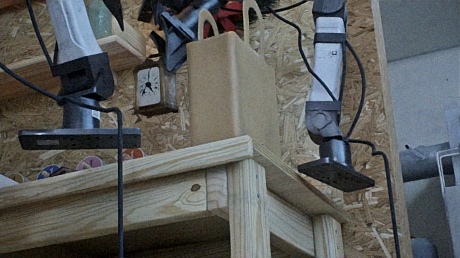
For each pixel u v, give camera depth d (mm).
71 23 1457
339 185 1731
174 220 1507
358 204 1928
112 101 2285
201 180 1484
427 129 4523
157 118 2206
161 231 1911
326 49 1767
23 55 2475
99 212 1551
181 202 1486
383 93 1996
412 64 4678
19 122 2399
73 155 2281
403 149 4543
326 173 1656
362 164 1955
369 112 1989
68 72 1463
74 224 1566
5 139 2400
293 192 1693
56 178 1579
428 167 4029
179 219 1503
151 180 1527
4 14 2561
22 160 2349
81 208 1571
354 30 2075
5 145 2393
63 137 1412
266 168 1550
